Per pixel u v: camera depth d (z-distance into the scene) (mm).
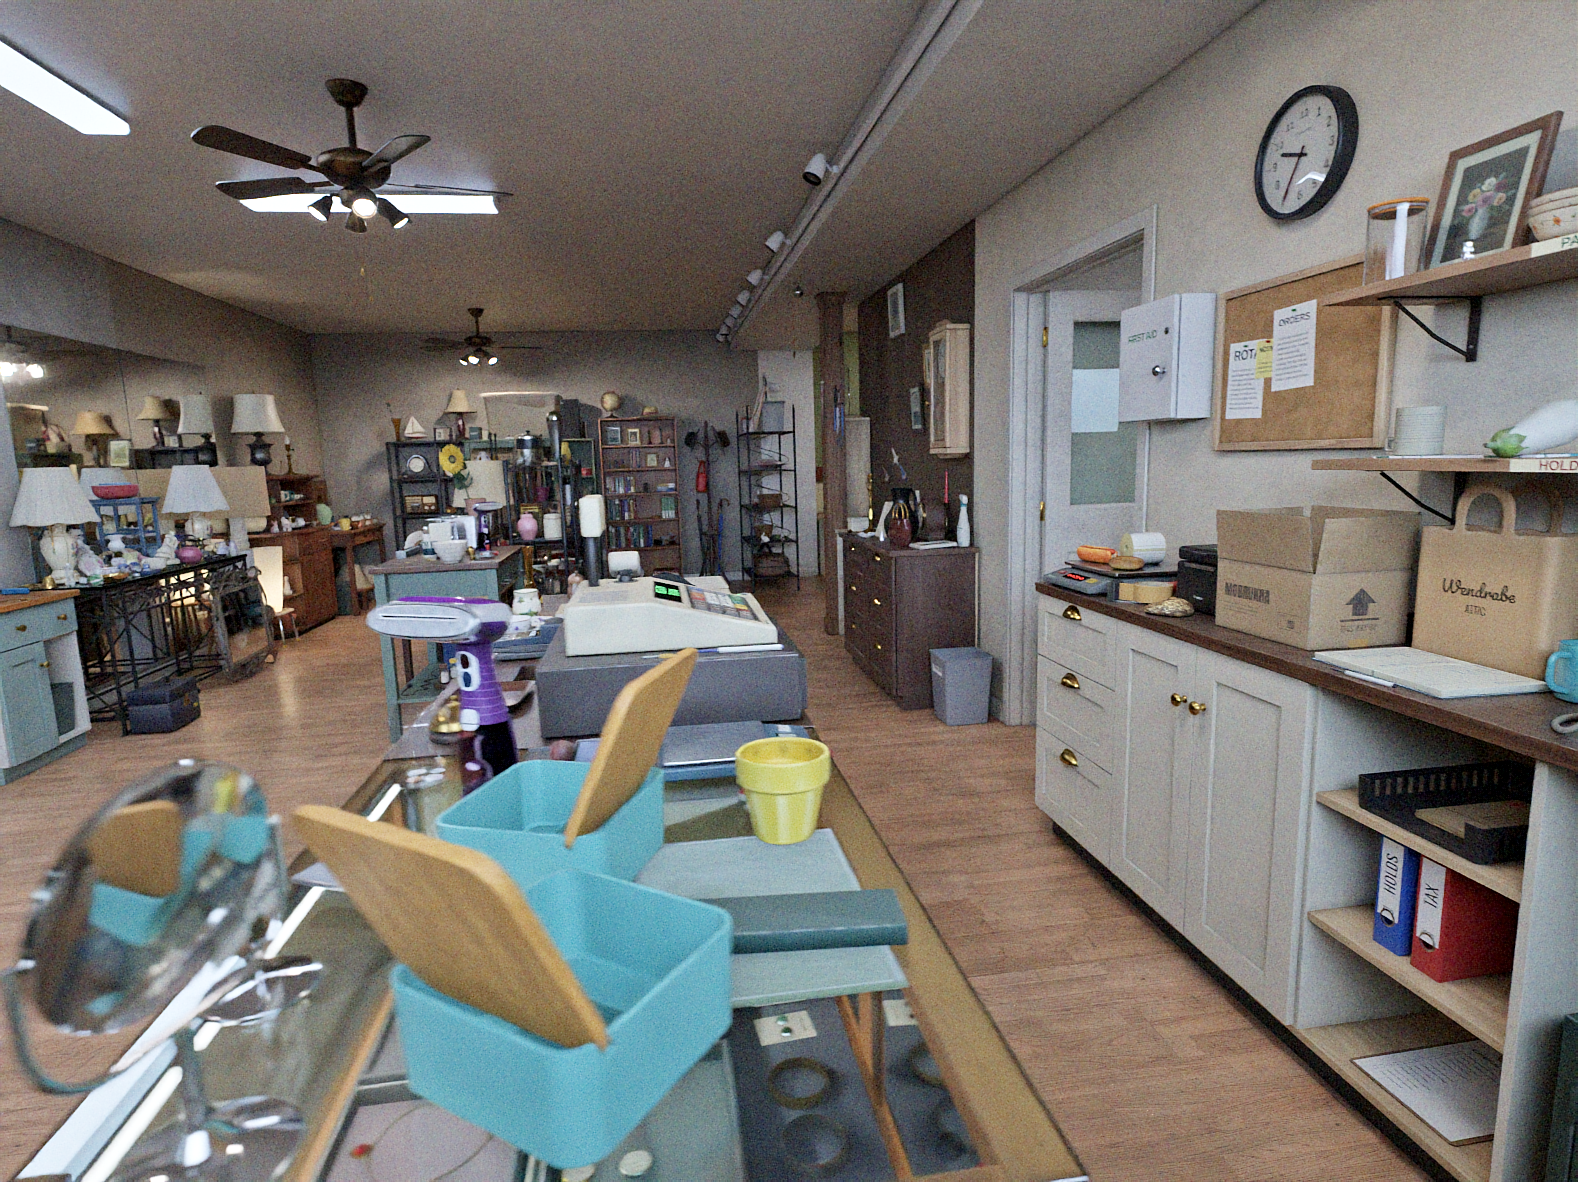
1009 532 4080
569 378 9039
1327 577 1799
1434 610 1731
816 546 9705
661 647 1406
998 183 3768
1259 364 2352
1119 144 3001
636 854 872
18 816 3477
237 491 6195
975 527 4534
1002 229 3998
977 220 4286
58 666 4310
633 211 4775
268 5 2558
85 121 3198
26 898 2791
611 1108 522
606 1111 519
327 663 6082
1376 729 1736
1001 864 2812
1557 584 1504
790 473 9537
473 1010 646
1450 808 1598
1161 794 2253
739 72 3100
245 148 2818
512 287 6702
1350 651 1741
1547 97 1593
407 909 519
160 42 2756
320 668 5933
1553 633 1518
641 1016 541
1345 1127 1692
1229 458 2520
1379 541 1796
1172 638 2154
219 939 546
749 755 981
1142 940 2354
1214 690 2003
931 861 2848
